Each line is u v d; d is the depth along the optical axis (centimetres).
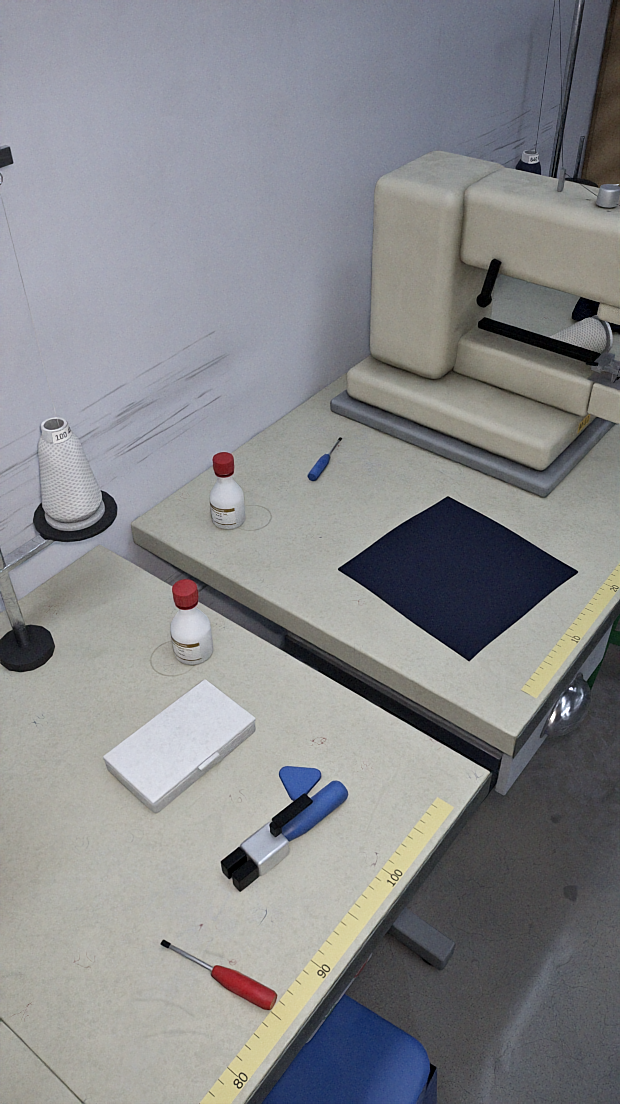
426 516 113.1
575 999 141.6
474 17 129.8
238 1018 68.8
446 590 103.0
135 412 106.9
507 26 137.8
